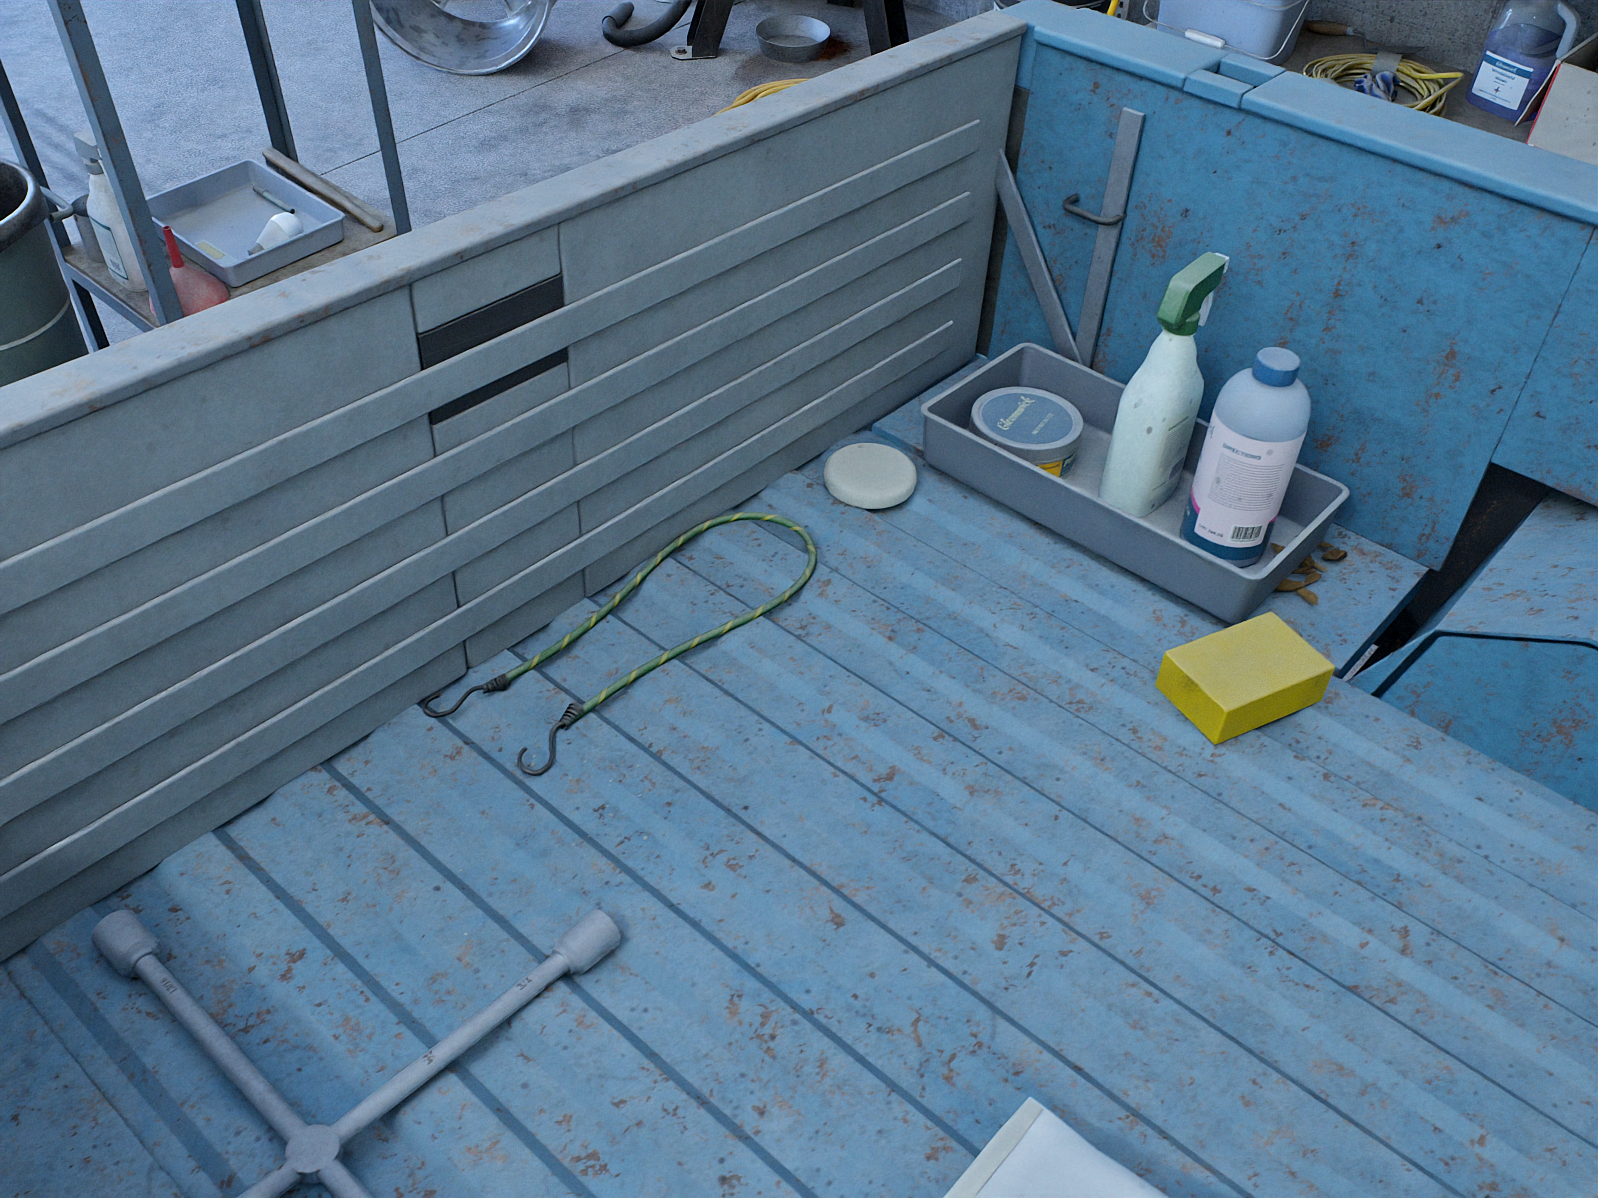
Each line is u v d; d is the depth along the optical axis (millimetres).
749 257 1288
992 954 1080
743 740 1222
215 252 2494
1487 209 1243
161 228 2488
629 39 3672
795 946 1077
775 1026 1012
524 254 1086
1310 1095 990
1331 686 1323
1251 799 1212
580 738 1215
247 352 940
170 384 907
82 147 2261
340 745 1189
